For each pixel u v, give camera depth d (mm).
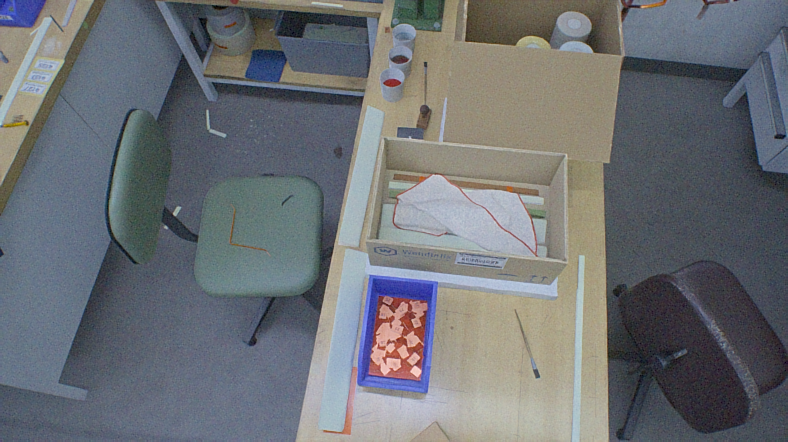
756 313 1625
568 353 1247
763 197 2333
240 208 1797
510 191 1379
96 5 1789
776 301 2136
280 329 2147
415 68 1609
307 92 2636
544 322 1279
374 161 1468
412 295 1304
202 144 2526
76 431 2000
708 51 2446
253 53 2486
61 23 1733
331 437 1184
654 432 1946
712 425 1285
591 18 1454
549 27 1504
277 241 1743
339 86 2397
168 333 2151
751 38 2337
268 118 2577
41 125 1608
